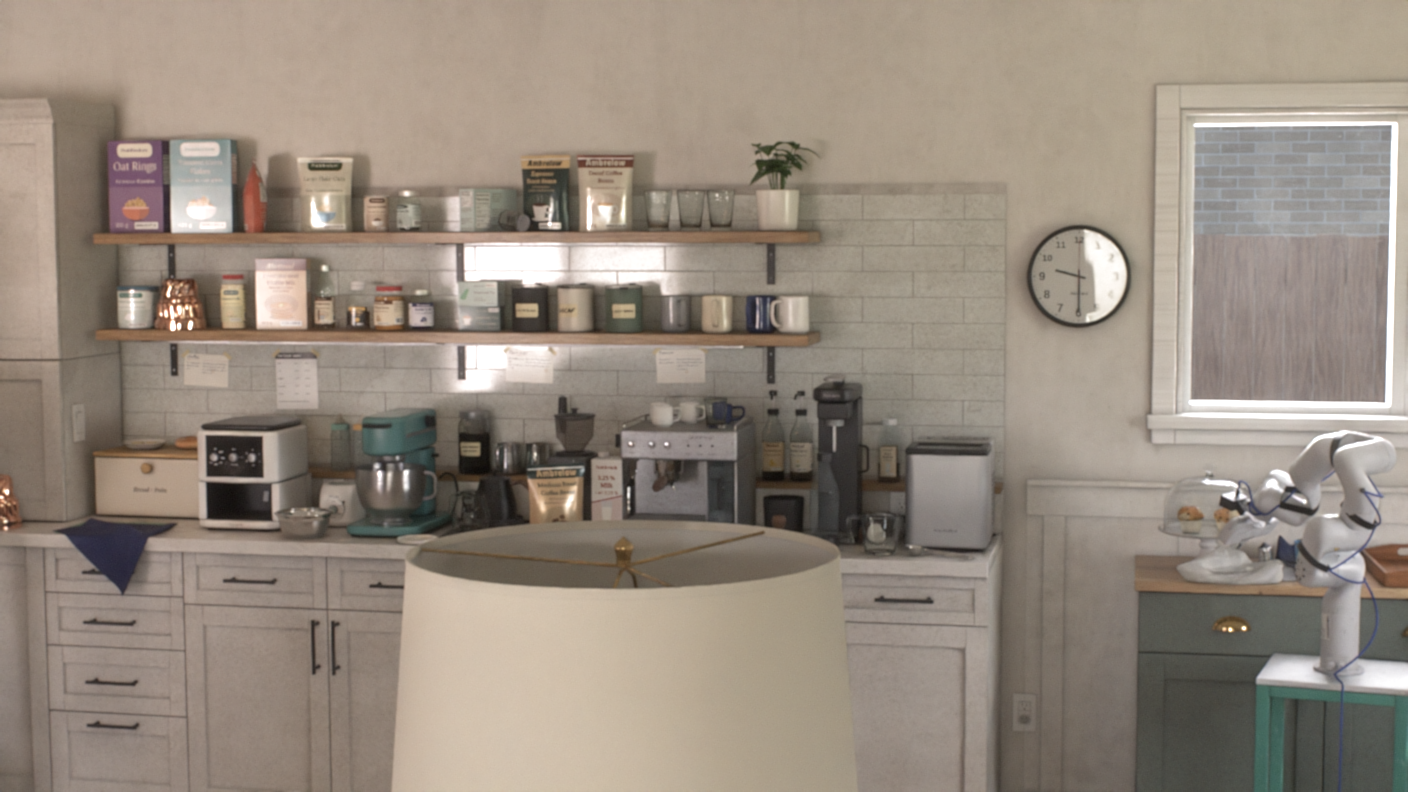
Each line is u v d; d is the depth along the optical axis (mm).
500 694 1498
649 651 1478
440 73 6439
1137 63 6013
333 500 6271
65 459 6392
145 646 6150
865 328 6231
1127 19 6008
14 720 6269
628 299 6186
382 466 6243
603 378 6408
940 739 5697
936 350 6193
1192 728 5702
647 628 1478
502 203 6323
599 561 1817
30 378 6371
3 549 6218
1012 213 6122
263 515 6321
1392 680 5205
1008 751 6262
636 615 1477
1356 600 5269
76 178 6431
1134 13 6002
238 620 6082
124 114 6665
